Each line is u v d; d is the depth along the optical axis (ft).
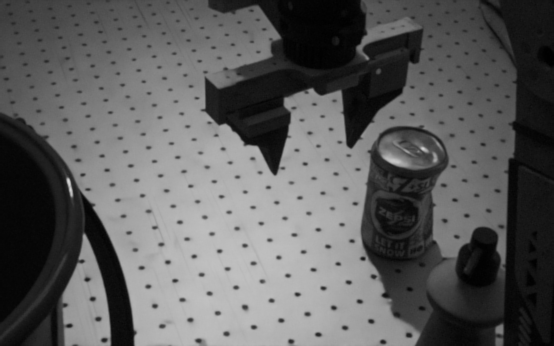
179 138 3.381
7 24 3.935
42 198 1.909
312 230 3.035
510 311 1.782
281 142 2.384
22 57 3.745
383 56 2.407
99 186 3.156
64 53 3.782
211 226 3.028
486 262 2.228
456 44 3.992
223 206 3.106
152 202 3.106
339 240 3.004
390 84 2.459
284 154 3.336
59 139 3.345
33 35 3.877
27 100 3.520
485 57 3.900
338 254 2.954
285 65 2.288
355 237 3.018
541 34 1.491
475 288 2.241
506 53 3.932
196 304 2.764
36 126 3.398
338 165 3.301
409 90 3.686
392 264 2.930
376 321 2.744
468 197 3.197
